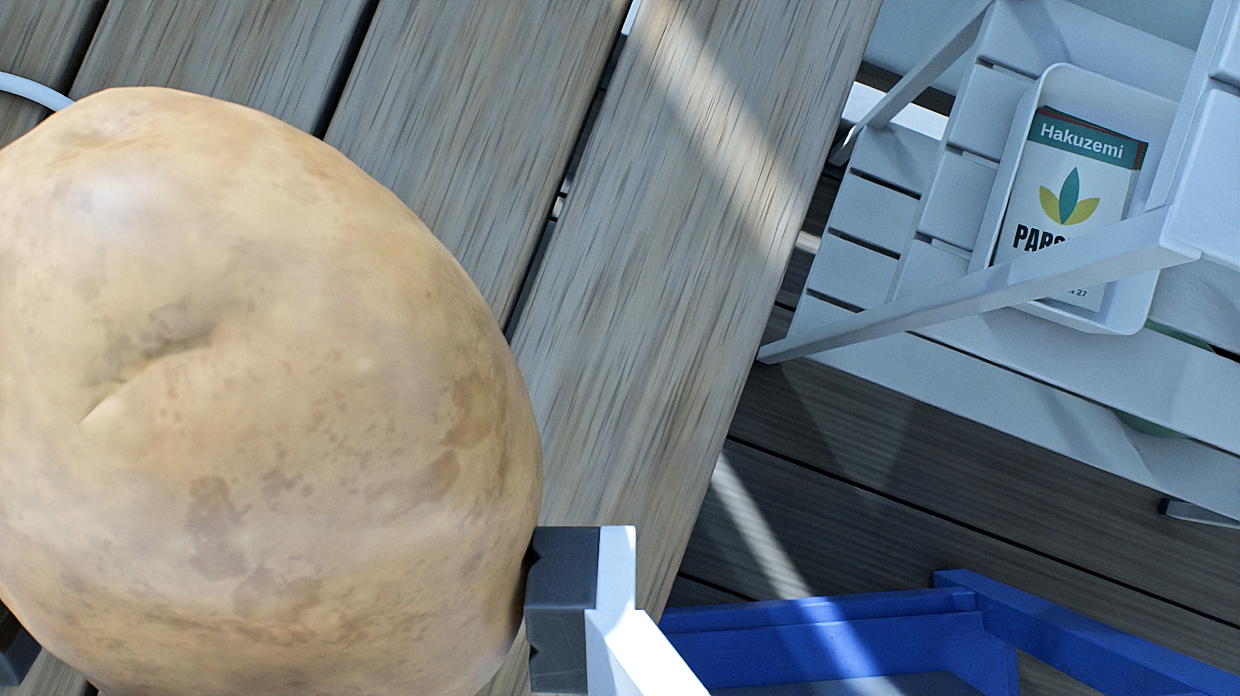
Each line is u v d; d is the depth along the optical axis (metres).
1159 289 0.671
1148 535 1.140
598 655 0.133
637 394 0.375
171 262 0.095
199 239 0.096
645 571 0.371
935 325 0.660
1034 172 0.654
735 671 0.954
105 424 0.096
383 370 0.104
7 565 0.109
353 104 0.376
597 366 0.375
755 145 0.384
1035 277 0.444
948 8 0.817
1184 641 1.134
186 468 0.098
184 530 0.100
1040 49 0.677
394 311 0.105
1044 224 0.652
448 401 0.110
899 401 1.133
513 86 0.380
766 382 1.125
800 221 0.384
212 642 0.112
